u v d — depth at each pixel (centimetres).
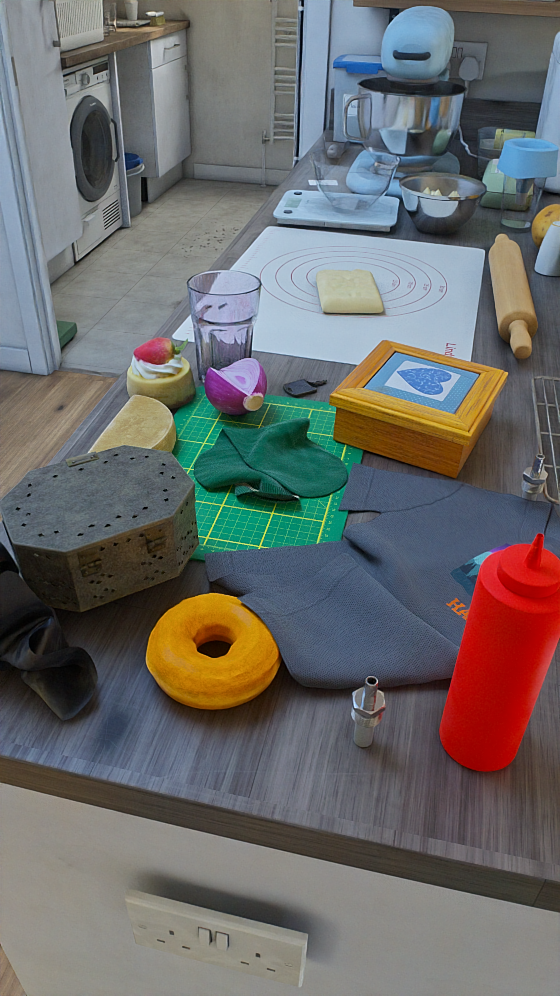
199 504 74.2
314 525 72.0
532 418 88.6
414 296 116.2
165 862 59.1
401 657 57.5
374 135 150.6
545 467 80.7
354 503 74.5
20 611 54.1
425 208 134.4
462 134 201.3
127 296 340.7
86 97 353.0
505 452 82.9
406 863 48.1
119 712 55.1
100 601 60.9
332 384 94.1
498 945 55.1
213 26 440.0
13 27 277.7
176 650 55.1
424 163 153.7
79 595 59.4
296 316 109.6
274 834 49.7
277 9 427.3
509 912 51.9
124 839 58.3
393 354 87.4
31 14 287.6
